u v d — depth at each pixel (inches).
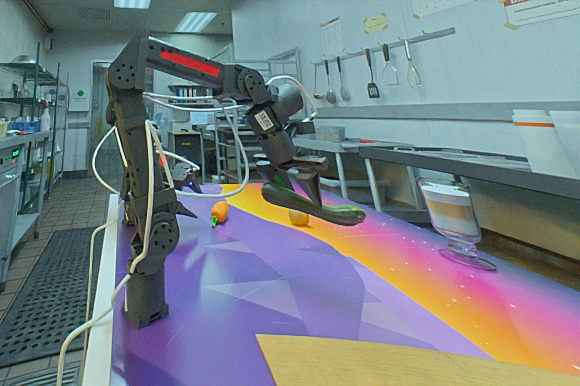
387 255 27.04
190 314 18.58
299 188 48.89
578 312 22.60
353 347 16.59
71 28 226.76
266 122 22.69
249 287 21.24
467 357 17.01
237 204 39.72
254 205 39.35
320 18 99.88
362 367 15.53
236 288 21.10
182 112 229.91
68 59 224.22
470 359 16.92
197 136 226.20
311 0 104.56
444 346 17.72
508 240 54.35
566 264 49.15
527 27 54.92
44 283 78.33
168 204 19.47
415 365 16.04
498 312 21.21
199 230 30.92
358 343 16.88
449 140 64.58
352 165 87.07
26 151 128.47
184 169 29.40
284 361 15.44
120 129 20.22
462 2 62.78
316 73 98.45
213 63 22.58
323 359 15.72
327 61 93.68
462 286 23.55
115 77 19.67
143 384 14.45
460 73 62.74
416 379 15.33
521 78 55.37
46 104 114.15
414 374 15.56
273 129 22.67
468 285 23.78
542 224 54.31
